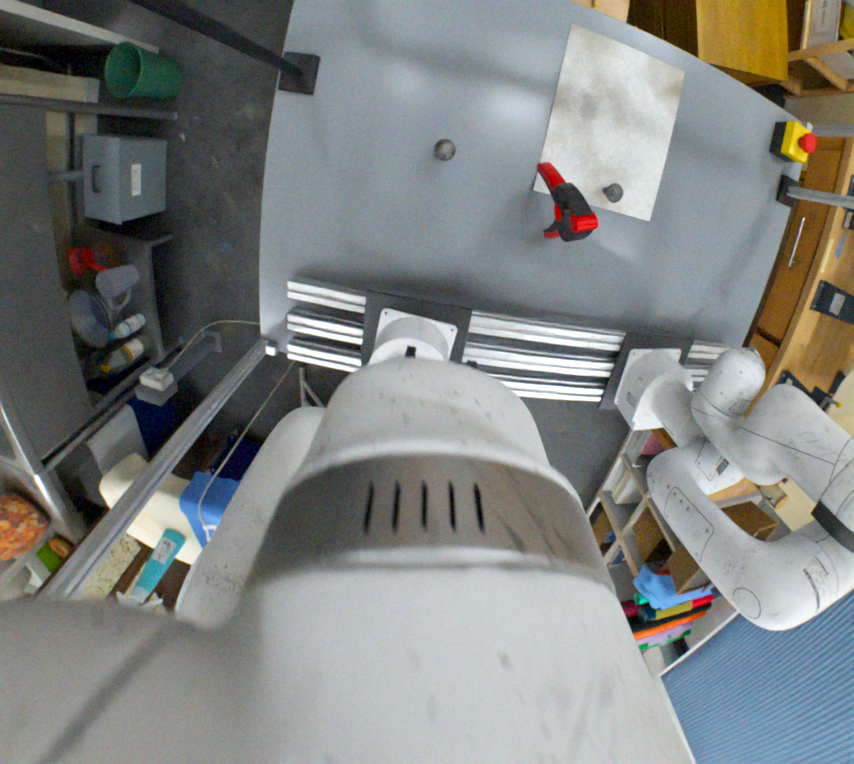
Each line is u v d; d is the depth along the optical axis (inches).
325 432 3.01
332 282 21.68
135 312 45.81
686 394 20.62
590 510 82.93
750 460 12.23
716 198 23.83
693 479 14.00
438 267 22.39
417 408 3.24
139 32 39.37
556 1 18.68
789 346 35.78
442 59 18.91
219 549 6.02
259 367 59.82
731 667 38.39
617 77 20.36
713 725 34.81
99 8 36.06
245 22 43.16
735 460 13.03
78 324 40.46
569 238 17.36
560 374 26.03
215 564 5.63
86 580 5.65
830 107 48.46
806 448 10.09
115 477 25.40
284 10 43.84
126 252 42.90
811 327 35.71
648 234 23.80
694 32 36.71
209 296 54.56
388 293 21.12
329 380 62.51
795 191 23.43
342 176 19.98
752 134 22.80
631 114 21.15
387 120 19.48
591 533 2.24
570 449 75.83
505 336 23.08
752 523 42.56
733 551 9.51
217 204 50.55
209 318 55.66
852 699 20.28
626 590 65.00
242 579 5.75
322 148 19.33
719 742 32.04
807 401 11.50
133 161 38.94
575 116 20.76
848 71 40.21
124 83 36.09
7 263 19.85
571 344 23.98
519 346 24.81
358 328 21.60
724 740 31.57
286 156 19.10
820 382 39.80
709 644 44.89
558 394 25.15
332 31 17.46
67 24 23.82
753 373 14.45
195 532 27.44
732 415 15.02
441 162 20.62
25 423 21.37
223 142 47.99
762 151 23.32
